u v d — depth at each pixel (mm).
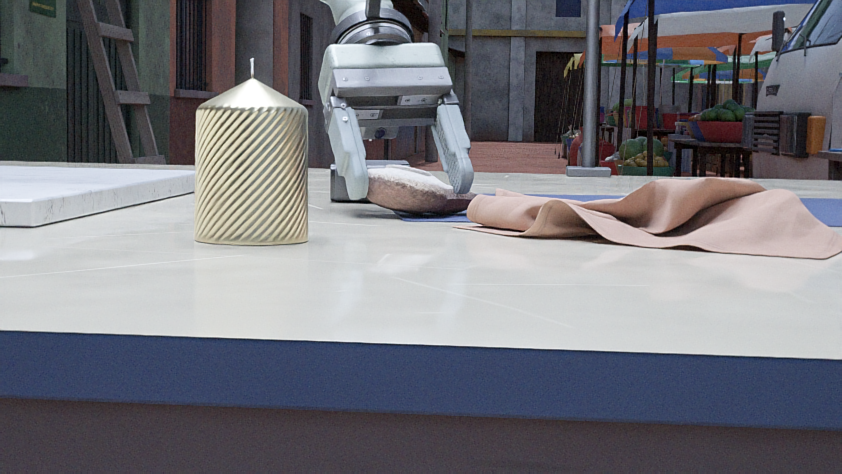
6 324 482
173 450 479
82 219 944
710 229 820
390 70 1048
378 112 1059
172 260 698
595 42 1796
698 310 552
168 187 1180
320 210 1078
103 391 469
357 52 1051
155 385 467
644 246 816
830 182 1773
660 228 880
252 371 464
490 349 456
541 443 467
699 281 652
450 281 632
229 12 10917
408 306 547
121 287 588
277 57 13112
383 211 1080
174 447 479
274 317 511
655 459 464
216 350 464
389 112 1073
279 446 476
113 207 1027
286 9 13538
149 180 1126
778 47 7210
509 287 615
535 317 524
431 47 1072
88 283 599
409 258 730
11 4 6034
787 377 447
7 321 489
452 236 869
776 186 1633
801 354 452
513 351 455
